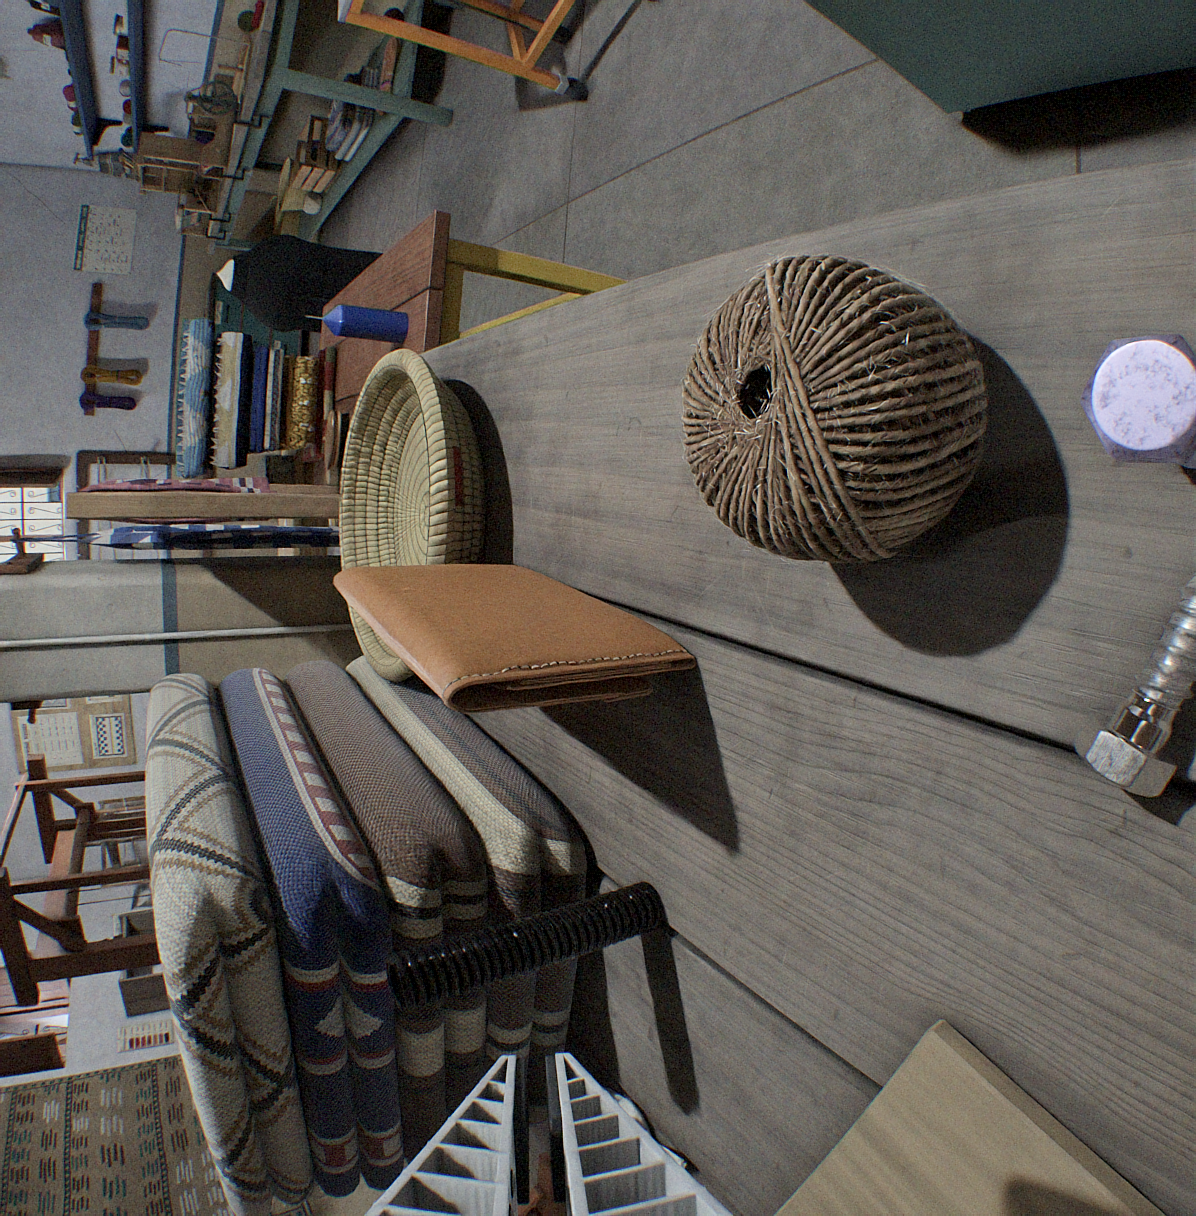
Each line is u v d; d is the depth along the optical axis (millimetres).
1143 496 156
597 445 372
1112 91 641
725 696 297
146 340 4223
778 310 174
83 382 4038
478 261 1209
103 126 3095
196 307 4368
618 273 1538
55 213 3680
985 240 187
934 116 857
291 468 2007
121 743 4564
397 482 630
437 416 441
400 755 432
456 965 276
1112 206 153
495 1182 72
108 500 920
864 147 966
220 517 1023
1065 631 177
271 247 2094
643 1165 76
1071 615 175
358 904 322
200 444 1514
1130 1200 137
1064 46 581
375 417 596
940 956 208
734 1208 293
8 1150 2195
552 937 300
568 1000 402
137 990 3276
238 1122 296
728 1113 295
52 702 4238
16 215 3536
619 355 352
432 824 364
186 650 1515
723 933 300
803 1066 257
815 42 1012
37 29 2024
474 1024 375
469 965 278
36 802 2748
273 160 3905
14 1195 2001
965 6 567
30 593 1292
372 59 2721
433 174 2542
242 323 4212
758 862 282
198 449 1512
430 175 2571
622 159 1500
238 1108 296
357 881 328
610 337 358
